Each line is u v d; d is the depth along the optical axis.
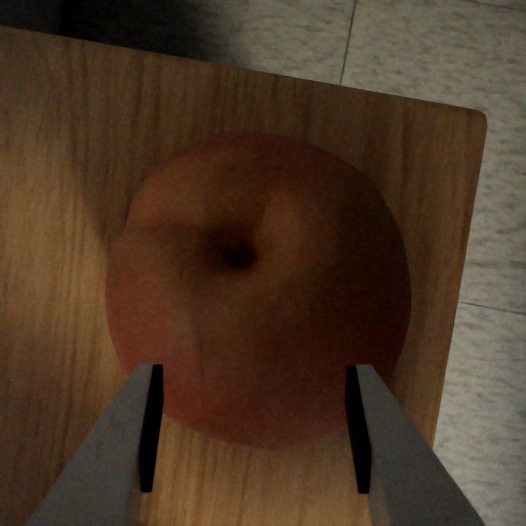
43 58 0.328
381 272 0.252
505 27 1.100
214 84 0.325
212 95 0.325
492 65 1.095
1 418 0.313
